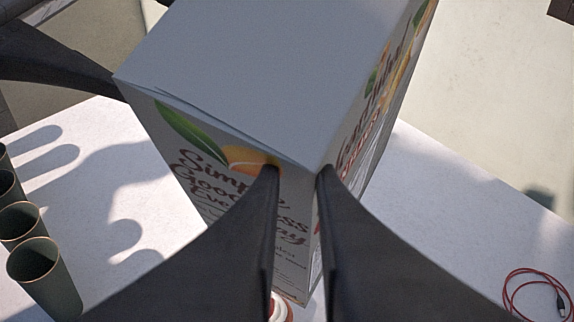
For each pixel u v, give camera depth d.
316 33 0.140
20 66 0.239
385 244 0.084
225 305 0.066
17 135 0.985
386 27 0.141
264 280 0.079
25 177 0.884
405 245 0.083
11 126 2.289
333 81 0.133
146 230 0.787
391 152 0.936
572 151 0.919
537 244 0.756
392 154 0.932
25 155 0.934
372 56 0.136
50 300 0.592
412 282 0.071
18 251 0.588
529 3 0.853
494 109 1.033
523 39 0.899
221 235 0.088
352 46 0.138
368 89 0.146
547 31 0.850
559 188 0.983
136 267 0.729
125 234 0.780
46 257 0.622
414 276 0.073
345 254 0.081
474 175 0.885
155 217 0.809
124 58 2.545
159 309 0.065
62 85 0.254
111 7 2.329
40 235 0.634
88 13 2.261
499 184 0.866
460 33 1.013
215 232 0.090
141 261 0.738
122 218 0.807
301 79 0.133
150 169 0.901
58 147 0.953
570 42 0.823
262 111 0.129
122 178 0.882
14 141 0.969
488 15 0.937
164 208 0.824
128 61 0.139
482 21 0.955
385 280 0.072
